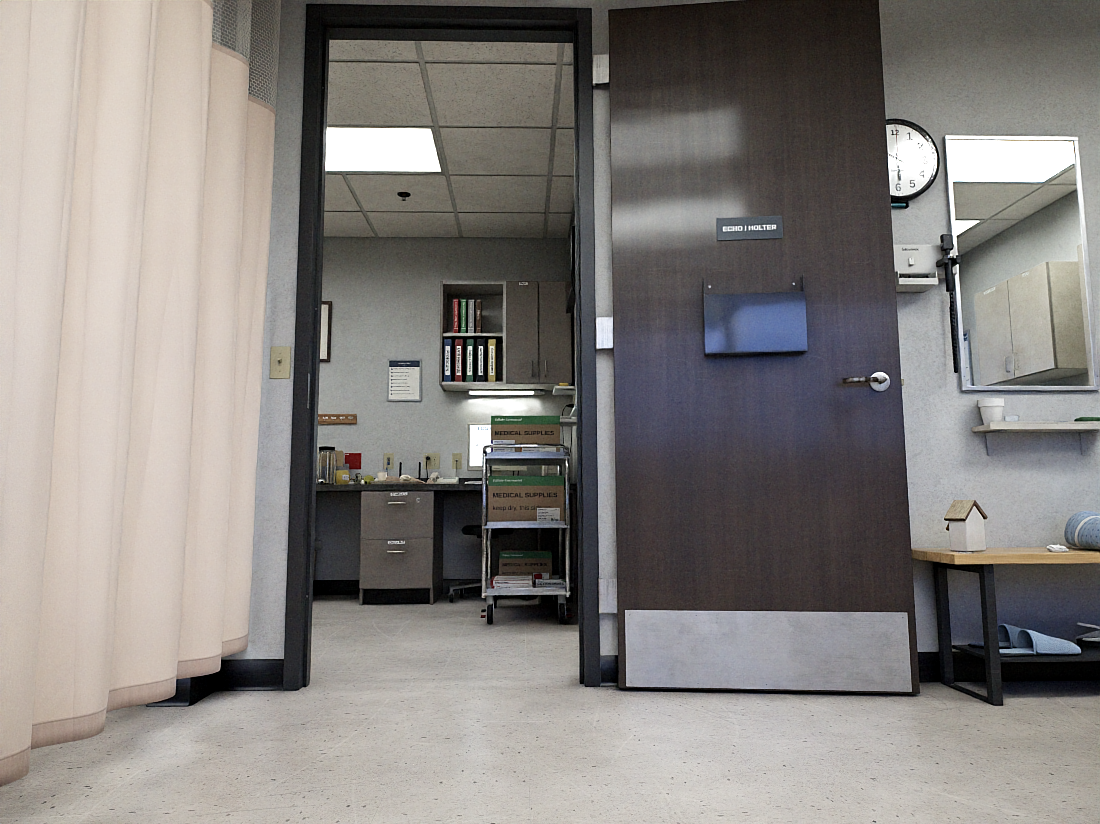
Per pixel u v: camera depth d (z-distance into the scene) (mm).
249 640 2675
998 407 2768
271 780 1779
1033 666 2745
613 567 2743
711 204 2771
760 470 2645
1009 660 2450
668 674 2596
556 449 4620
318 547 5247
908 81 2998
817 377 2661
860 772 1812
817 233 2719
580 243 2866
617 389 2728
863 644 2544
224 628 2677
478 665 3052
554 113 4029
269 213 2734
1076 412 2863
